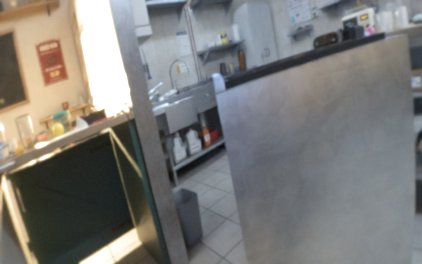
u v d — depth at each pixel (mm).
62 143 1109
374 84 662
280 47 4469
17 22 2305
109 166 1877
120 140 1641
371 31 1393
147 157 1404
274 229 741
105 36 1479
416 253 1025
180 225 1696
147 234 1693
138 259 1792
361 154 697
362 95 668
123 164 1762
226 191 2401
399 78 657
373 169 704
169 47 3545
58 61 2607
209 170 3111
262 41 4232
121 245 2054
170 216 1502
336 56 652
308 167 706
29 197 1509
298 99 673
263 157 703
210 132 3731
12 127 2307
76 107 2581
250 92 672
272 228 740
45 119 2375
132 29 1340
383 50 645
